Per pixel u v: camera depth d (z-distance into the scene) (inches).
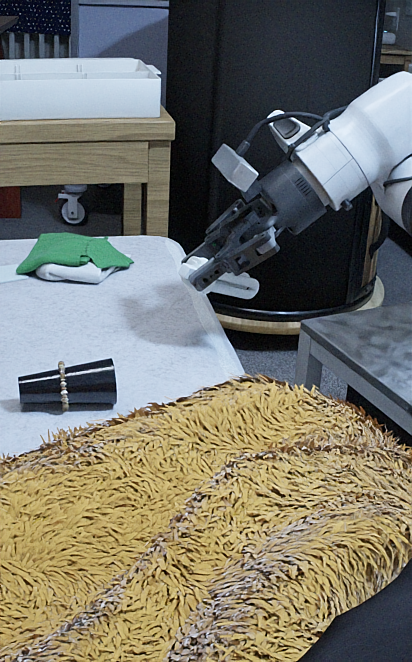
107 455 26.03
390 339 56.17
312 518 22.75
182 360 38.49
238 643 17.83
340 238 86.02
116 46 113.66
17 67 62.12
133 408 34.53
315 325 57.66
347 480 25.06
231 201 83.91
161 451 26.75
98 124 54.97
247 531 22.14
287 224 36.80
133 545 24.48
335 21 75.36
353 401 58.83
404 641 9.72
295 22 75.02
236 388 33.80
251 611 18.68
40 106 54.45
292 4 74.31
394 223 133.63
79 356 38.47
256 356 89.72
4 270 47.10
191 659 18.39
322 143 36.07
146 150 56.53
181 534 21.75
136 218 73.95
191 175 85.85
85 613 19.97
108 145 55.89
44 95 54.18
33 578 22.56
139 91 55.37
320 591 19.65
